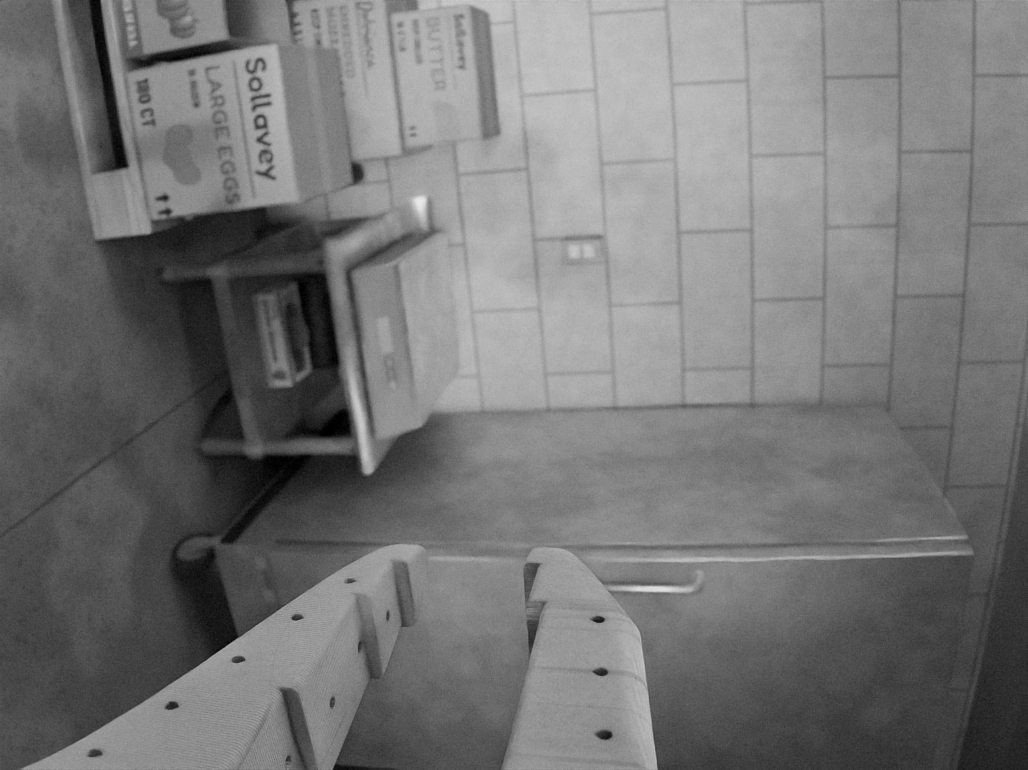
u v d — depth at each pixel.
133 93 1.538
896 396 2.328
